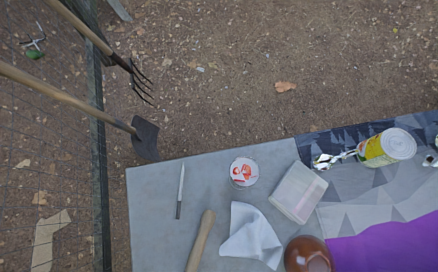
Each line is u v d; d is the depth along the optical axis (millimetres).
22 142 1535
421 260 589
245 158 540
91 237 1380
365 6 1879
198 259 557
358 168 647
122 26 1795
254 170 532
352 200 623
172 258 578
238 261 579
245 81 1686
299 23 1830
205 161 646
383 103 1652
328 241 594
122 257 1357
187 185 627
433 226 610
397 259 587
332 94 1666
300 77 1701
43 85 732
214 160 647
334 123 1606
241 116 1610
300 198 604
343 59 1747
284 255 580
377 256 587
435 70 1723
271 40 1784
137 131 1335
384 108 1642
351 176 640
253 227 551
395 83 1697
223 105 1631
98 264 1030
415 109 1643
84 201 1439
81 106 870
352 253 588
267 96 1655
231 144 1553
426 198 628
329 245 591
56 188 1458
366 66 1733
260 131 1582
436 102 1655
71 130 1562
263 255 572
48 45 1735
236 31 1802
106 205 1150
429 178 643
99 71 1359
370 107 1641
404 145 562
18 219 1408
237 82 1683
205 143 1552
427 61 1745
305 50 1764
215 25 1814
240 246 561
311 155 654
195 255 556
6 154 1512
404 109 1642
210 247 586
